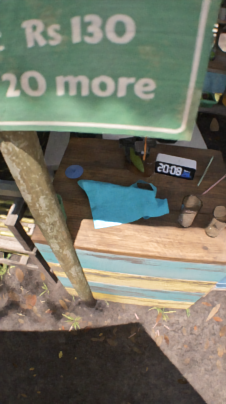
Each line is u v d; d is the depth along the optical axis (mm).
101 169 1017
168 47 228
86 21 215
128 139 949
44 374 1234
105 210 882
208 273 856
